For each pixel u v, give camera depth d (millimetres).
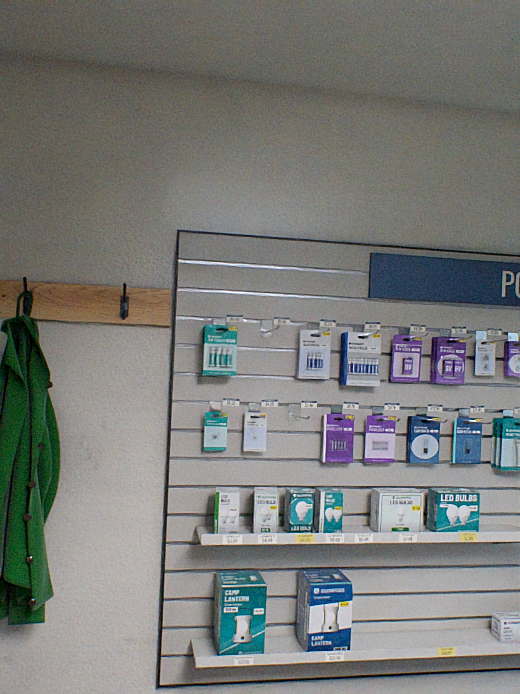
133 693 1830
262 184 1885
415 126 1967
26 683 1779
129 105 1817
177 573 1831
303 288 1889
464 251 1975
